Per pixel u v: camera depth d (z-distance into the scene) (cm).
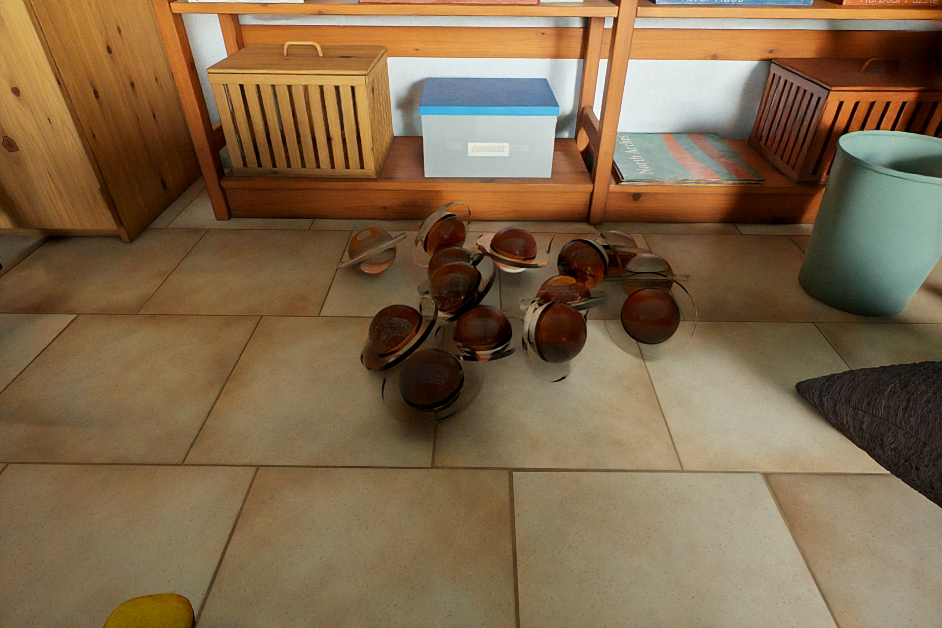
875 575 60.9
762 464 73.0
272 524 65.5
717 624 56.6
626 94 143.2
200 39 136.5
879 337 95.1
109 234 122.1
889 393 61.9
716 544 63.7
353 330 95.8
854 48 134.9
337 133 118.8
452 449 74.8
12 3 91.2
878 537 64.6
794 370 88.1
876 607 58.1
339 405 81.2
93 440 75.5
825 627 56.4
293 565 61.4
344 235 123.8
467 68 139.8
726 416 80.0
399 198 126.2
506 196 125.6
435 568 61.2
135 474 71.1
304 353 90.7
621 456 74.0
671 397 83.0
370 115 116.7
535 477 71.2
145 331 95.2
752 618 57.1
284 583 59.7
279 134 119.3
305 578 60.2
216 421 78.5
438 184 123.0
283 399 82.1
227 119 117.7
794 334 95.7
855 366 89.0
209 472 71.4
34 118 102.3
